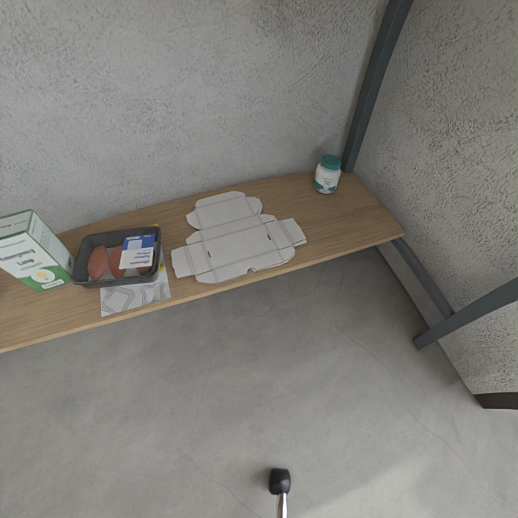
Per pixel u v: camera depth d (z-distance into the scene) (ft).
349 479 1.690
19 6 1.166
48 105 1.487
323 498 1.625
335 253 2.086
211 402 2.038
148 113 1.788
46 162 1.768
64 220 2.259
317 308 2.533
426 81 1.684
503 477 1.697
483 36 1.341
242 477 1.710
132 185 2.267
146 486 1.655
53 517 1.557
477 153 1.515
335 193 2.502
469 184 1.628
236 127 2.155
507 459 1.755
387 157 2.353
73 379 2.077
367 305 2.548
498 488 1.663
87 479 1.665
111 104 1.630
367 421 1.930
